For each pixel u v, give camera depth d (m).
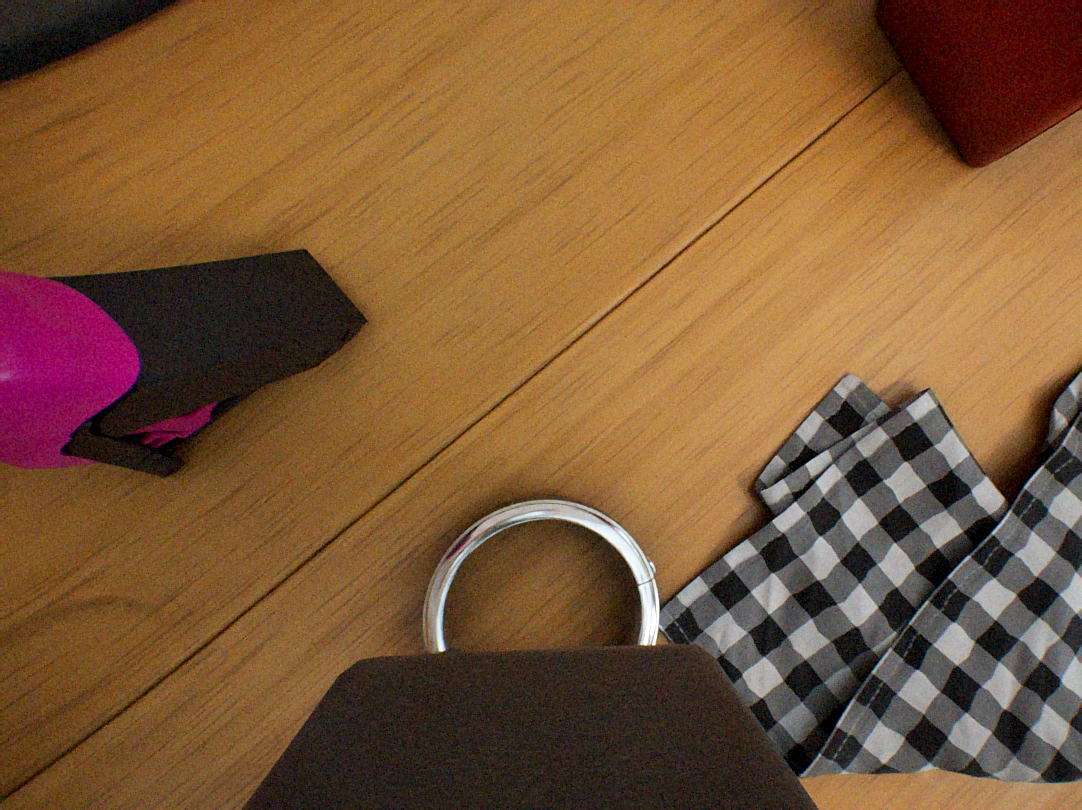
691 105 0.231
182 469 0.206
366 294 0.215
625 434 0.228
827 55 0.238
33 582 0.201
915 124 0.244
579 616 0.226
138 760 0.205
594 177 0.226
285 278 0.193
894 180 0.242
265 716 0.210
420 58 0.217
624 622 0.228
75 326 0.133
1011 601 0.234
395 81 0.216
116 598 0.204
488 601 0.221
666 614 0.228
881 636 0.234
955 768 0.227
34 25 0.220
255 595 0.210
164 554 0.206
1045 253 0.252
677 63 0.230
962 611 0.235
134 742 0.205
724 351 0.233
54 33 0.223
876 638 0.234
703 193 0.232
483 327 0.220
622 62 0.227
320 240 0.212
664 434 0.230
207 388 0.168
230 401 0.203
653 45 0.229
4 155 0.201
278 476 0.211
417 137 0.217
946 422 0.236
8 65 0.225
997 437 0.249
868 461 0.237
